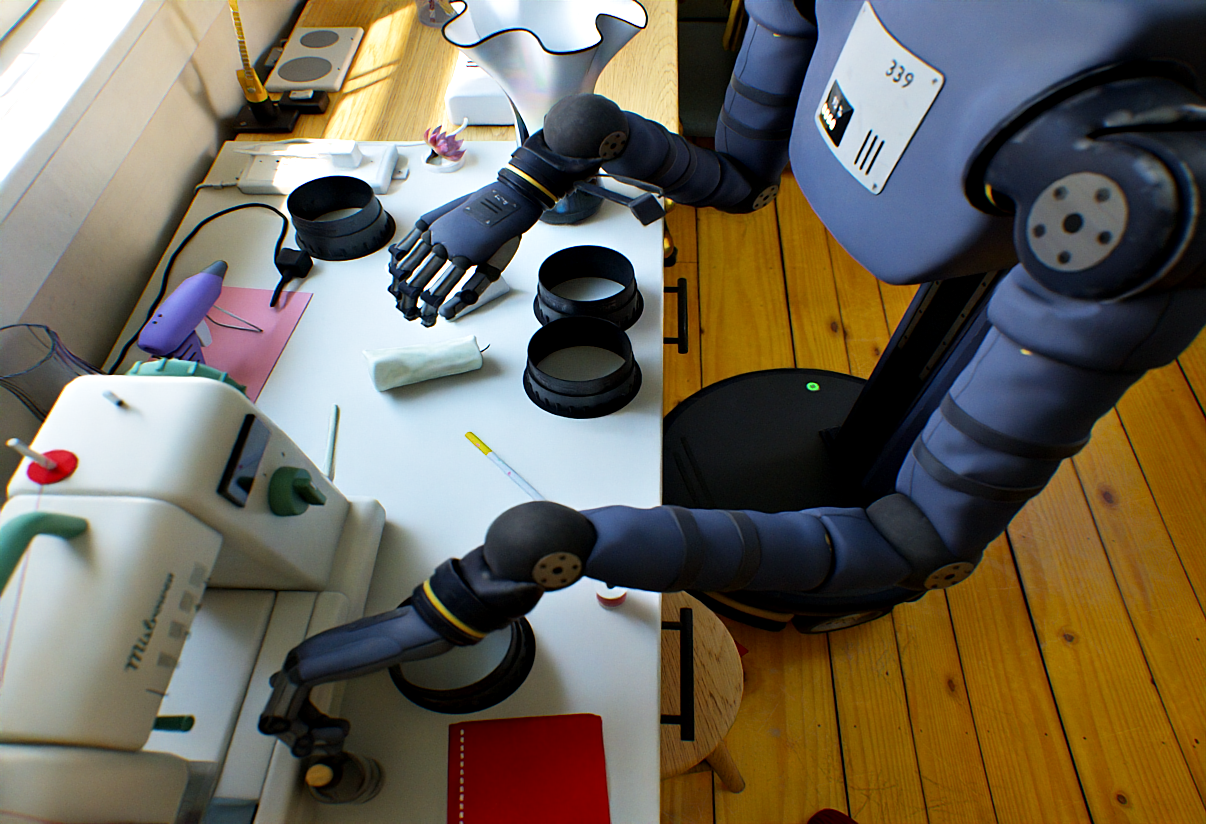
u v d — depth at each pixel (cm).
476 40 79.3
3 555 39.8
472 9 82.2
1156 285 41.2
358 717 64.7
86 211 87.1
